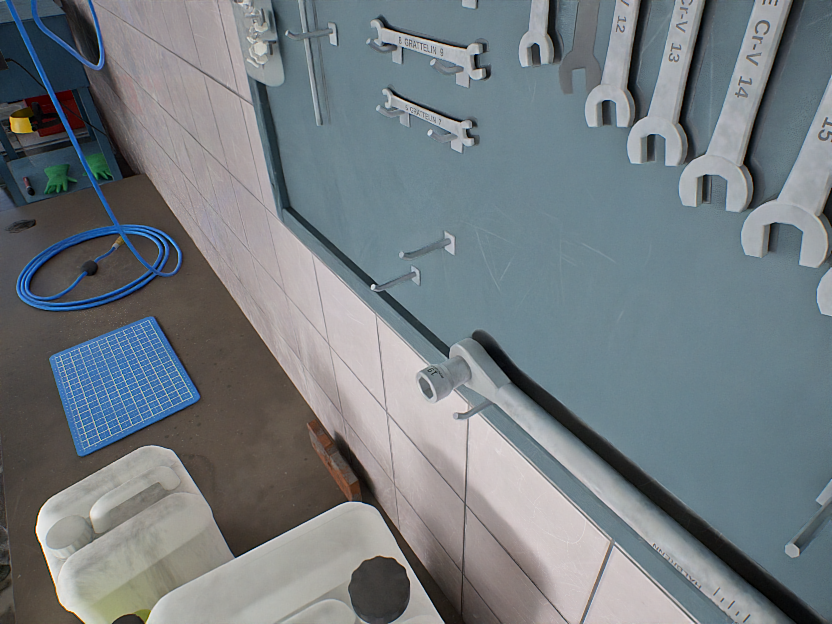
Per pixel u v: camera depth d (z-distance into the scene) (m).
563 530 0.527
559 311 0.381
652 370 0.329
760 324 0.259
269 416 1.331
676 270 0.287
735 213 0.248
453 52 0.359
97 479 0.857
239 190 1.107
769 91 0.216
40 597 0.996
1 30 2.050
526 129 0.340
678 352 0.307
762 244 0.232
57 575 0.771
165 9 1.055
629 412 0.360
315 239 0.730
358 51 0.474
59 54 2.193
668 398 0.326
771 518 0.296
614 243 0.316
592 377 0.379
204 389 1.413
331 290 0.849
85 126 3.261
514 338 0.442
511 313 0.432
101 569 0.754
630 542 0.391
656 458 0.355
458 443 0.661
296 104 0.638
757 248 0.234
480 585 0.795
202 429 1.306
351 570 0.608
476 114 0.375
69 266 1.920
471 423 0.609
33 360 1.527
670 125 0.247
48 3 2.405
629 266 0.313
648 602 0.453
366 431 0.996
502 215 0.394
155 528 0.793
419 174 0.468
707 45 0.230
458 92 0.382
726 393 0.290
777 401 0.266
